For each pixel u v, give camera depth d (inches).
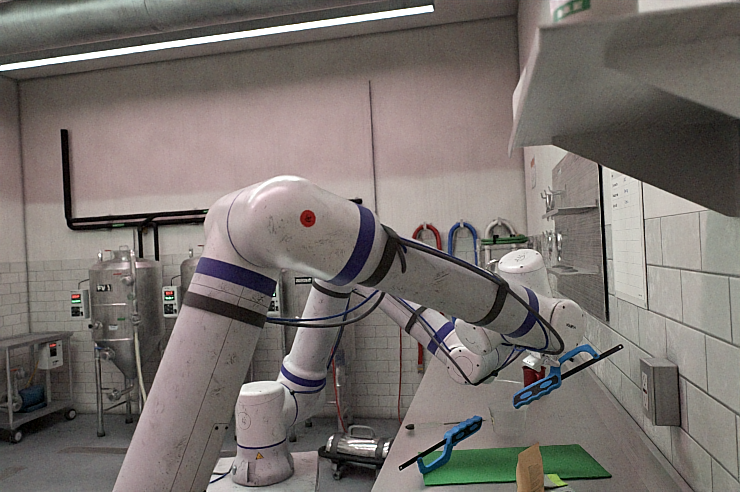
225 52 193.64
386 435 167.03
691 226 36.30
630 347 53.59
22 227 211.34
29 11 121.70
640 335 49.83
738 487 31.17
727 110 16.83
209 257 33.14
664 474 42.15
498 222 171.49
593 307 68.89
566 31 15.59
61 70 203.63
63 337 196.62
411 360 181.71
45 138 210.17
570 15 17.26
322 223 29.28
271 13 115.71
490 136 175.73
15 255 207.57
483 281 36.25
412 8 145.41
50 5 120.64
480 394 79.20
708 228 33.57
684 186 30.00
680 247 38.54
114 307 173.40
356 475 138.61
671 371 40.19
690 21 15.30
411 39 180.69
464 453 56.77
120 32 121.90
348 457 133.64
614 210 56.64
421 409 73.34
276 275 34.58
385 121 182.75
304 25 152.93
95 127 205.60
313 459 73.43
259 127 192.03
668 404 40.26
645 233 46.74
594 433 61.19
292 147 189.59
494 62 175.25
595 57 17.97
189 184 197.82
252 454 66.54
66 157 205.25
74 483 142.27
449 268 34.72
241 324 32.55
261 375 192.77
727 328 31.59
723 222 31.43
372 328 184.35
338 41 185.83
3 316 201.15
